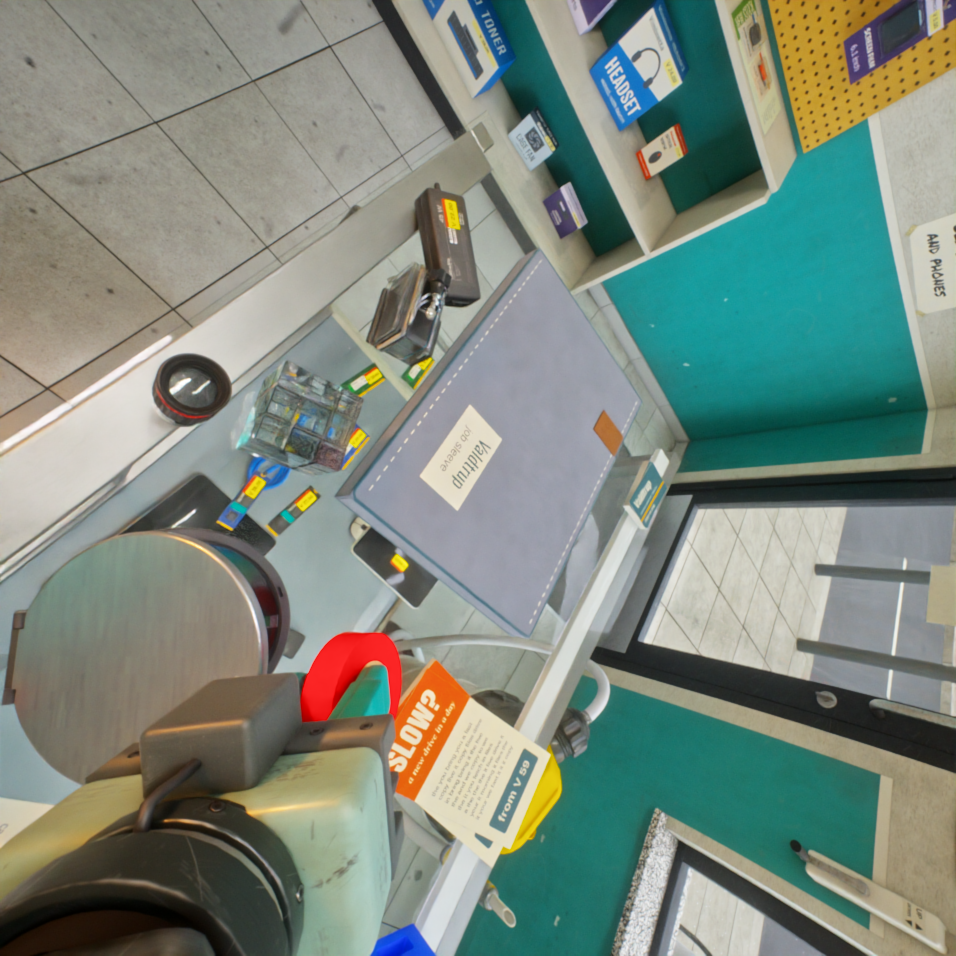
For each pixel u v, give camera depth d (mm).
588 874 1393
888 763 1183
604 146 1456
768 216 1594
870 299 1629
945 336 1609
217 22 1223
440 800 450
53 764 255
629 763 1541
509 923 674
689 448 2487
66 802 145
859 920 1048
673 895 1327
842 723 1297
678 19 1367
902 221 1447
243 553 338
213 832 121
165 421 329
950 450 1645
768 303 1800
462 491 449
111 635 257
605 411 595
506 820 501
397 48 1550
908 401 1818
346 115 1426
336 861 131
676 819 1356
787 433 2144
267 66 1291
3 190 969
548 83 1629
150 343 1094
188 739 137
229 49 1237
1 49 987
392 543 435
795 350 1882
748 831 1245
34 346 978
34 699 258
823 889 1104
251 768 139
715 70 1402
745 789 1309
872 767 1194
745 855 1217
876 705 1233
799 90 1335
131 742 253
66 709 256
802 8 1236
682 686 1629
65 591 261
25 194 987
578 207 1773
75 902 105
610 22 1441
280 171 1296
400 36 1526
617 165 1497
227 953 103
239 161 1233
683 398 2338
